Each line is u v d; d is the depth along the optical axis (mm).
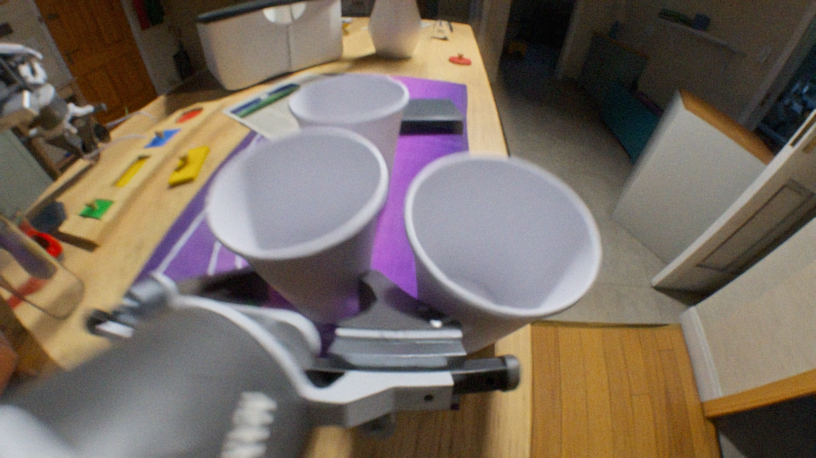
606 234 1258
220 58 413
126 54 1800
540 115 2143
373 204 111
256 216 153
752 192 519
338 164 161
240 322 56
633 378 759
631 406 688
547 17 4501
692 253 799
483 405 151
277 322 60
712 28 1003
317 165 163
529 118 2071
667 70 1574
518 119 2033
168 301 78
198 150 315
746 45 775
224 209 121
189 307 52
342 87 218
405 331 85
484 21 2095
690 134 784
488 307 83
